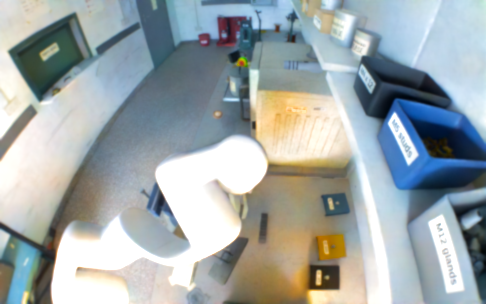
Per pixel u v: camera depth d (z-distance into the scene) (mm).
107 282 261
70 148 1508
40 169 1116
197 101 2505
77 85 1508
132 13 2096
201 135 877
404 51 389
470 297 71
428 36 304
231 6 3378
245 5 3363
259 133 627
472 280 75
